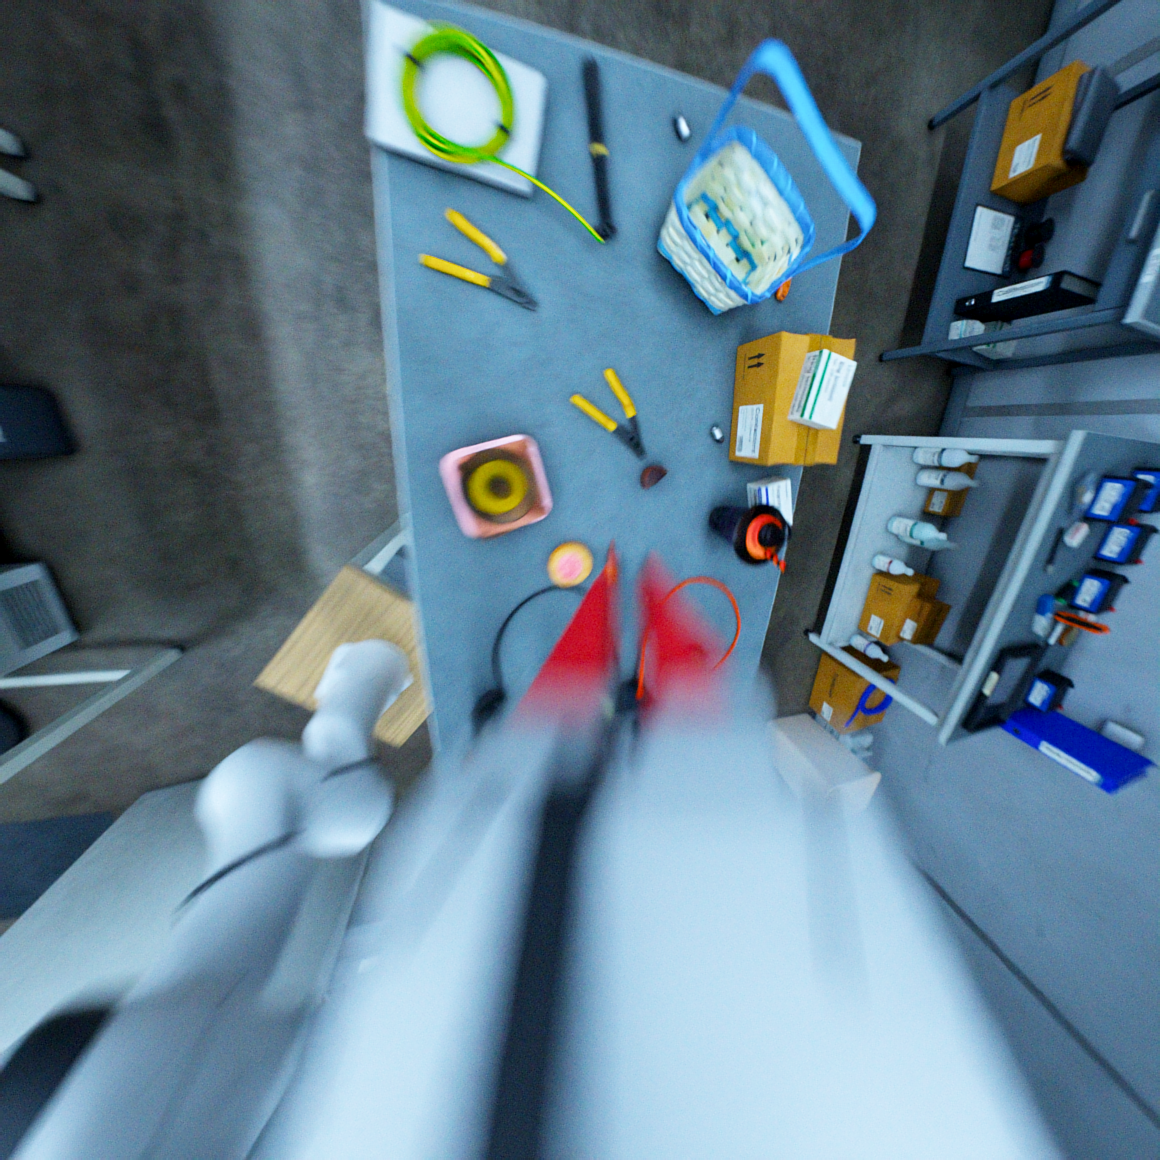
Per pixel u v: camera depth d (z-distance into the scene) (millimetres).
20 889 1313
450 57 371
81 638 1108
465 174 419
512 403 528
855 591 1738
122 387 945
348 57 850
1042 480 1005
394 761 1571
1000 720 1274
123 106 775
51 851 1299
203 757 1344
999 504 1539
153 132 803
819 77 1127
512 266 471
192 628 1191
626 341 539
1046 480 996
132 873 1031
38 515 980
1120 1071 1133
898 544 1716
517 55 398
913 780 1905
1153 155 786
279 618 1258
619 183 469
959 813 1681
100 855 1093
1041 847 1381
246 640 1251
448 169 414
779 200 441
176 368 966
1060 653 1279
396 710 855
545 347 514
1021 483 1461
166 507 1064
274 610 1245
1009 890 1475
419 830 54
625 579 669
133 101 776
